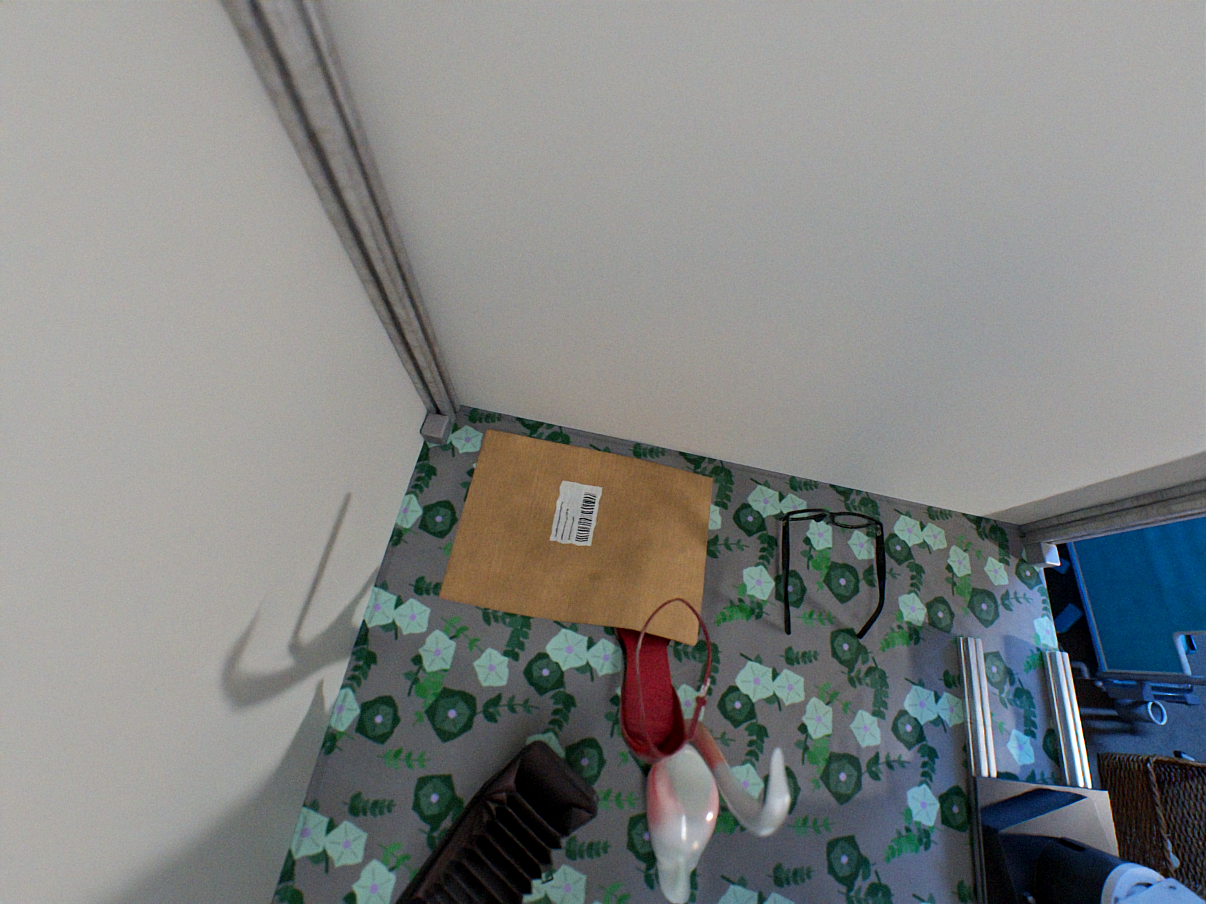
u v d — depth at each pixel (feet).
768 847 1.340
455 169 0.846
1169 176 0.591
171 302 0.588
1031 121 0.577
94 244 0.473
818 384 1.274
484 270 1.101
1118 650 3.682
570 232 0.948
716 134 0.701
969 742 1.507
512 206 0.909
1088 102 0.539
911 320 0.977
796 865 1.325
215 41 0.551
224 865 0.916
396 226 0.998
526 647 1.515
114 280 0.505
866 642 1.641
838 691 1.559
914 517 1.880
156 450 0.612
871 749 1.489
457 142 0.792
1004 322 0.919
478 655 1.487
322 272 0.913
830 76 0.590
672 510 1.718
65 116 0.414
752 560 1.726
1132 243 0.695
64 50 0.398
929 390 1.190
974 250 0.783
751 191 0.781
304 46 0.597
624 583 1.506
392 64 0.677
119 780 0.627
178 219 0.569
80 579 0.531
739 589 1.675
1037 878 1.246
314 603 1.149
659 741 1.151
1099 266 0.748
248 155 0.655
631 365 1.372
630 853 1.299
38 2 0.369
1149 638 3.400
